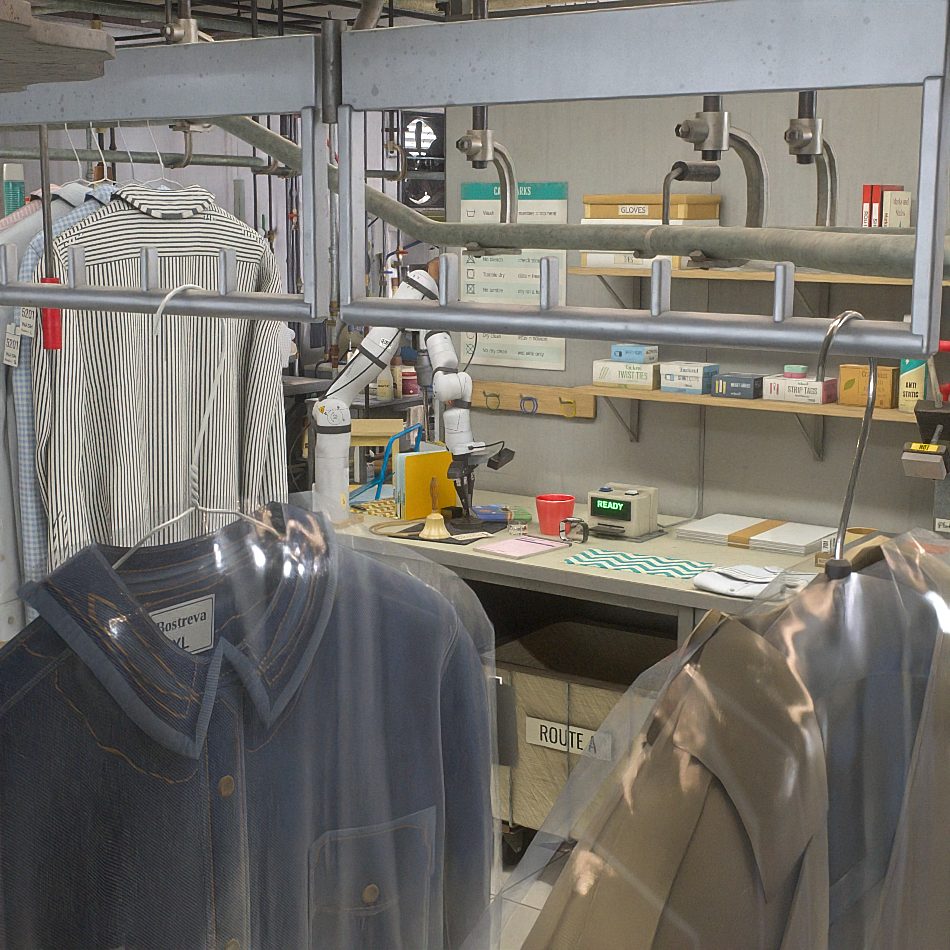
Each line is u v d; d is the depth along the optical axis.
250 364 2.631
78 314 2.340
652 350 4.202
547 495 4.138
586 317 0.643
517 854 4.160
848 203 3.916
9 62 0.604
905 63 0.553
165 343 2.453
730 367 4.177
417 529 4.128
